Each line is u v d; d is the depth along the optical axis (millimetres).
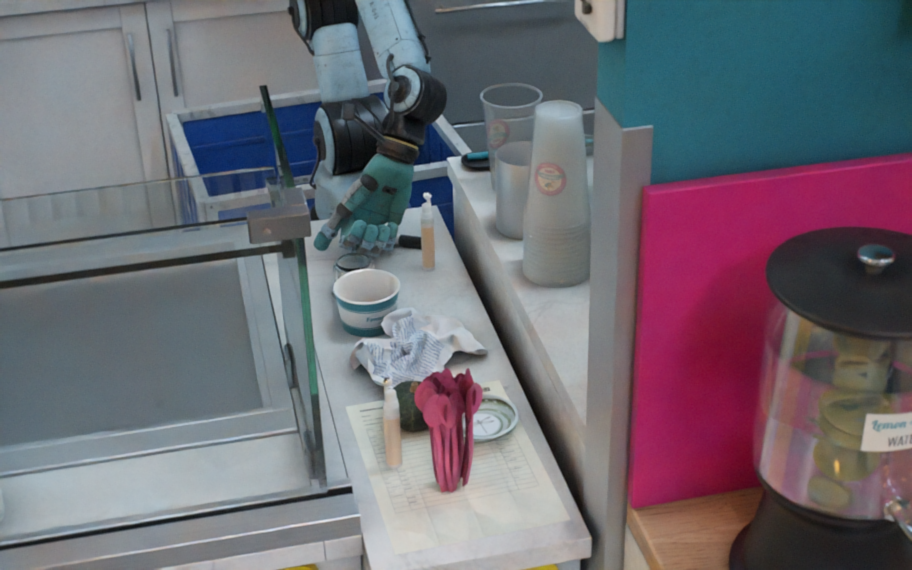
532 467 1698
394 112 2088
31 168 3214
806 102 1334
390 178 2097
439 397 1579
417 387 1600
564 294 1884
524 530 1599
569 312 1845
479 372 1877
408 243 2170
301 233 1430
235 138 3094
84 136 3204
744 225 1362
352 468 1706
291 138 3138
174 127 2957
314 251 2175
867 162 1366
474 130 3414
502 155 2021
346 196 2102
